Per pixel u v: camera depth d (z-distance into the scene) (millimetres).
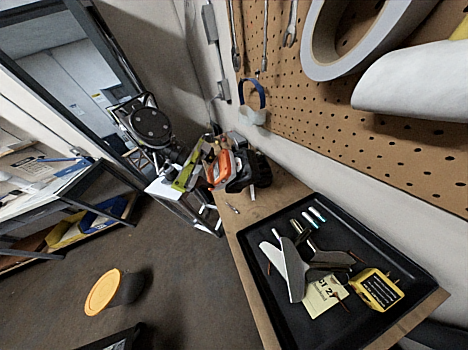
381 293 166
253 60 335
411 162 142
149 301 905
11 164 1157
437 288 156
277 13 215
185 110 1466
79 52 2632
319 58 152
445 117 84
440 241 156
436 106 82
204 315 778
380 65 102
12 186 1275
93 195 1723
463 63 69
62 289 1131
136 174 1819
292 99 270
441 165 122
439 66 76
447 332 156
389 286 168
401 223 190
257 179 264
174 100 1355
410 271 186
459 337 144
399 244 204
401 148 145
